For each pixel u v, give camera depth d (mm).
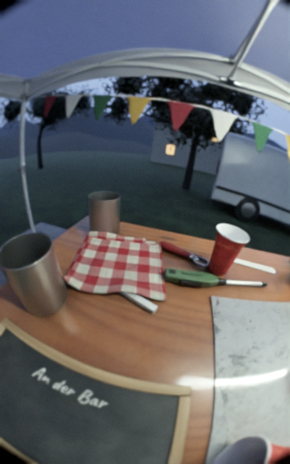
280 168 2575
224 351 171
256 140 849
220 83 713
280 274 348
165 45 589
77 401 89
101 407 90
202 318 231
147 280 295
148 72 765
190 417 86
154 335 198
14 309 174
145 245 402
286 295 273
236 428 56
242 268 365
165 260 365
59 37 381
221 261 309
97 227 396
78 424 60
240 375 131
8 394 53
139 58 702
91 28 377
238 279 326
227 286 304
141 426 74
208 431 63
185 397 109
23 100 877
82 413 76
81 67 736
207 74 667
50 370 113
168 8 230
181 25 367
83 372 125
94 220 388
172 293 278
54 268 188
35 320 174
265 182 2874
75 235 404
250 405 83
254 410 73
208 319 229
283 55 286
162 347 182
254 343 177
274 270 359
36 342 138
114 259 336
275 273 351
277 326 199
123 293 255
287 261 412
